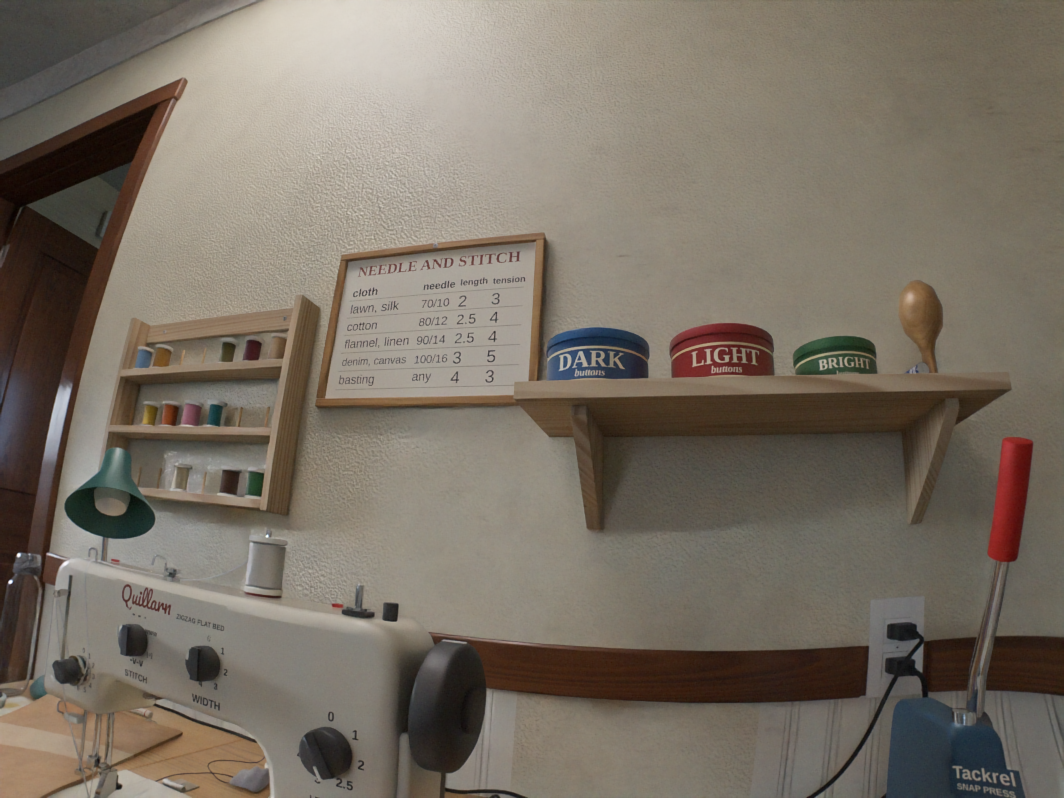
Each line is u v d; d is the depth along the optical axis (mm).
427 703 317
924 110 707
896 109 721
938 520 565
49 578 889
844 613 570
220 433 805
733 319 705
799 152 745
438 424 772
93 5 1304
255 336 854
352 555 751
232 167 1062
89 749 515
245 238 983
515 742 627
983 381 449
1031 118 655
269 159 1033
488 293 801
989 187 647
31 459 1647
